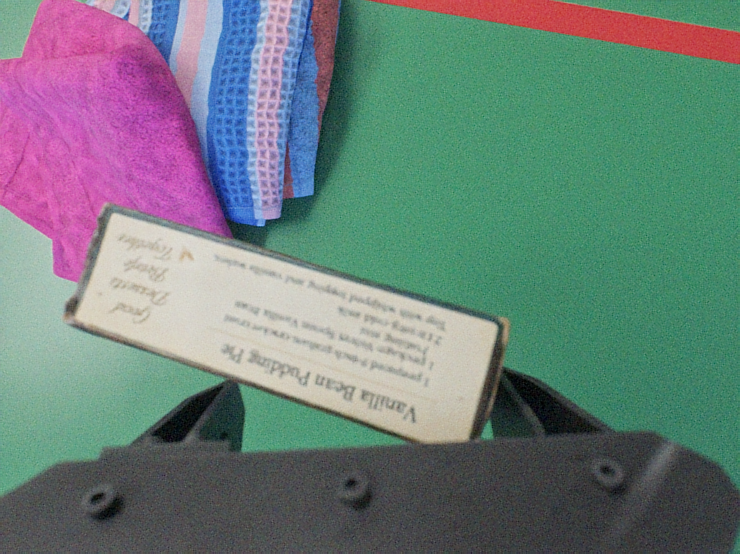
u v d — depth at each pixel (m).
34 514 0.073
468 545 0.066
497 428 0.143
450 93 0.351
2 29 0.362
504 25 0.351
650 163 0.345
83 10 0.304
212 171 0.312
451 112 0.350
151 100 0.276
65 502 0.074
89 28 0.300
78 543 0.069
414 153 0.350
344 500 0.071
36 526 0.071
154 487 0.076
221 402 0.133
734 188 0.343
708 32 0.346
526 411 0.117
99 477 0.078
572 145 0.347
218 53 0.300
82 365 0.354
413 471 0.076
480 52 0.351
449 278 0.347
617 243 0.344
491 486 0.073
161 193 0.306
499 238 0.347
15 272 0.357
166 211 0.315
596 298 0.344
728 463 0.338
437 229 0.349
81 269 0.335
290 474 0.077
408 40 0.353
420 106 0.351
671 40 0.347
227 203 0.321
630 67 0.347
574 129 0.347
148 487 0.076
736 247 0.342
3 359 0.356
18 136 0.340
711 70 0.345
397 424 0.109
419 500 0.072
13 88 0.309
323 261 0.350
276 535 0.068
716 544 0.064
